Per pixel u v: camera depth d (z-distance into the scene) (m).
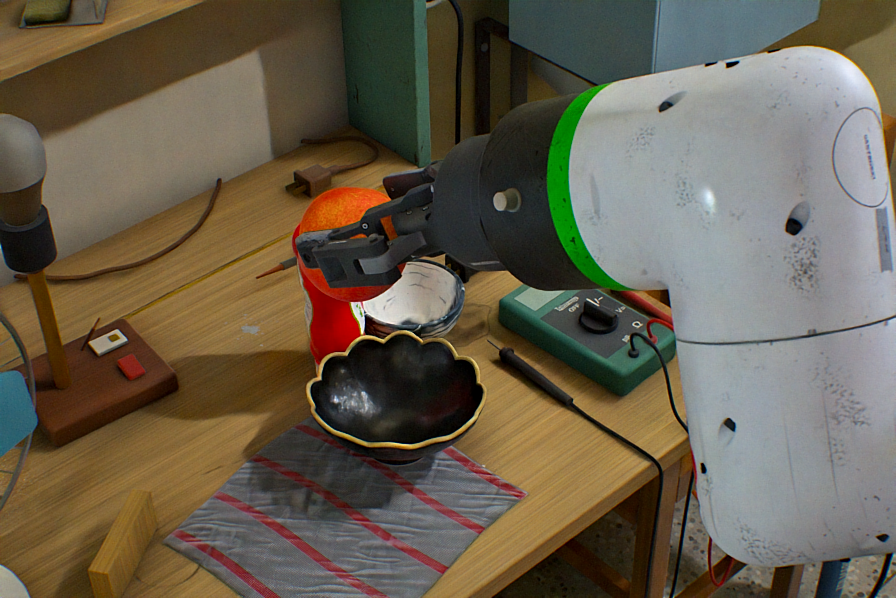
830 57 0.602
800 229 0.590
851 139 0.594
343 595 1.062
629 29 1.463
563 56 1.562
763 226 0.593
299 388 1.244
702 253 0.611
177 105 1.407
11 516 1.132
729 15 1.516
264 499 1.140
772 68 0.599
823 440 0.599
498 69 1.730
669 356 1.252
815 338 0.595
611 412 1.212
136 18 1.194
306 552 1.096
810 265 0.592
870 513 0.605
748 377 0.606
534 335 1.271
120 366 1.229
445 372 1.194
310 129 1.547
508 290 1.345
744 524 0.623
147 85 1.370
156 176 1.431
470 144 0.754
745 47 1.567
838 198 0.592
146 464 1.174
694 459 0.649
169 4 1.210
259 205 1.462
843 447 0.599
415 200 0.785
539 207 0.680
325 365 1.179
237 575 1.078
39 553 1.101
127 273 1.377
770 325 0.598
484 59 1.694
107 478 1.163
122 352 1.252
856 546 0.620
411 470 1.162
